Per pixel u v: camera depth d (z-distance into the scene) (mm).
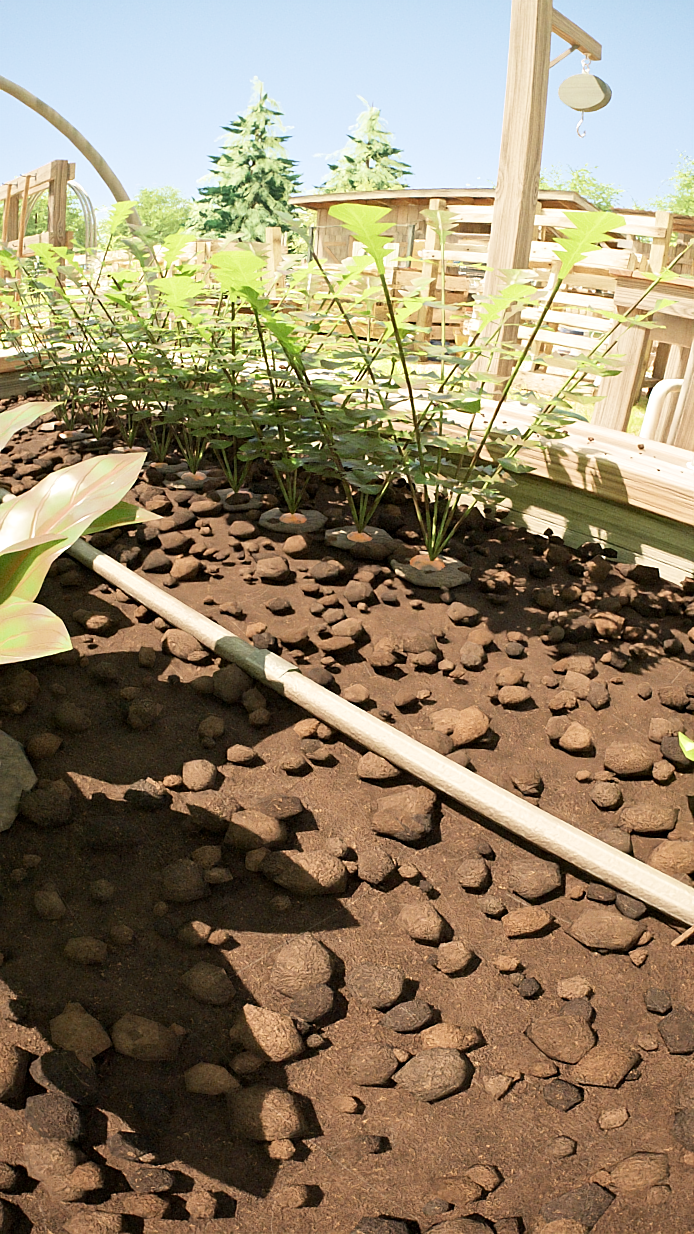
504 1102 139
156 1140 121
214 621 388
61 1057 136
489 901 212
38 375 631
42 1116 113
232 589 424
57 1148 104
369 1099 141
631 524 489
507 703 328
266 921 208
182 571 425
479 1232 86
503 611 417
